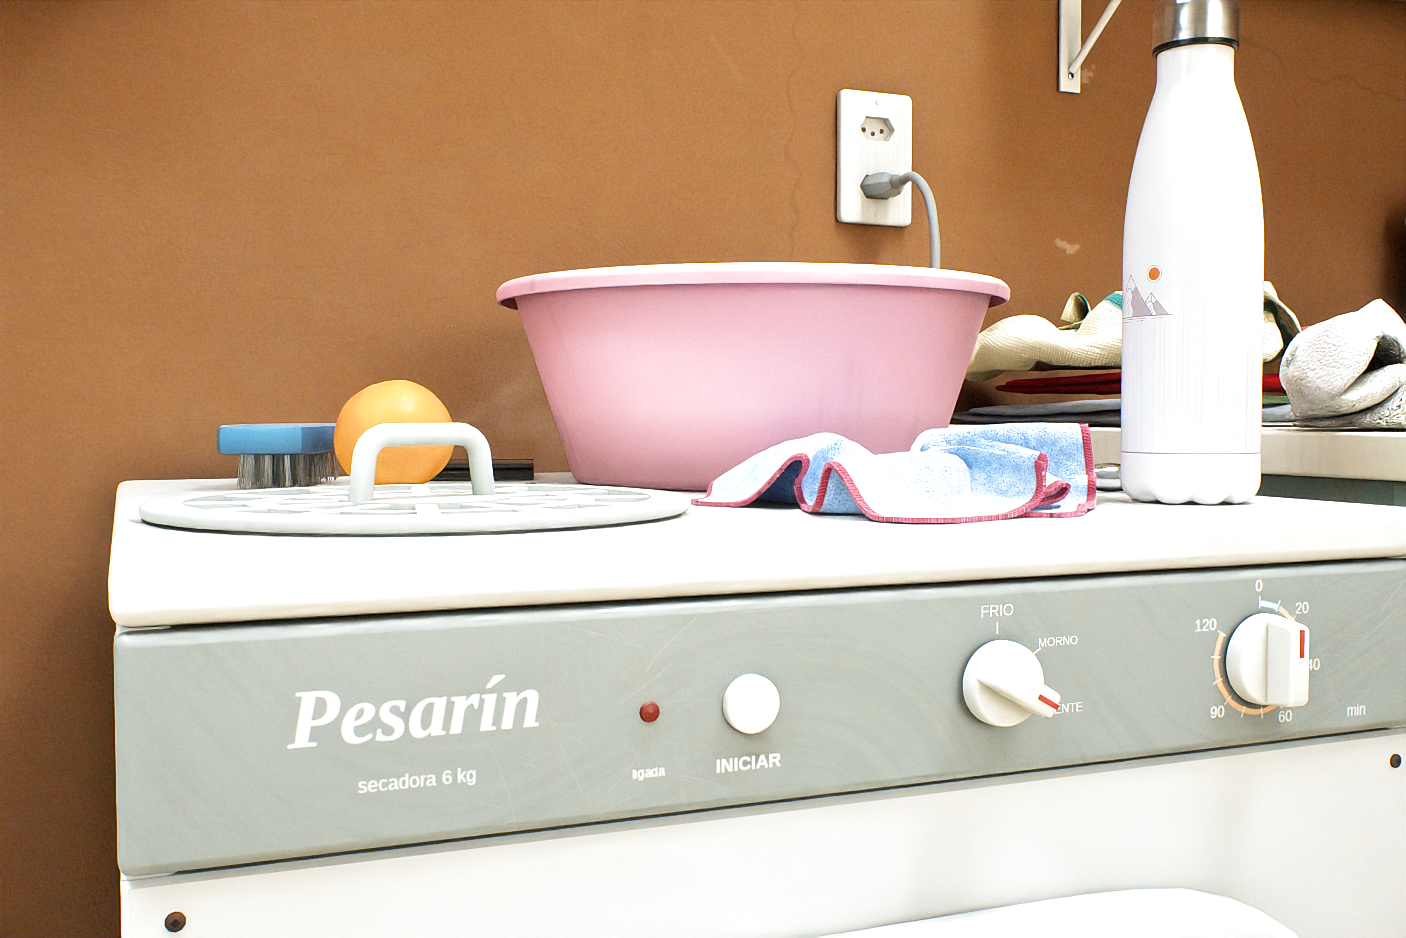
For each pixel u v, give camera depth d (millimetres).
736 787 548
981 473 659
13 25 971
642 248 1173
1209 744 640
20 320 979
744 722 544
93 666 1008
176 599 467
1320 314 1502
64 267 990
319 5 1056
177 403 1025
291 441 836
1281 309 1107
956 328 849
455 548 505
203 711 471
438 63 1095
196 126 1023
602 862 533
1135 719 622
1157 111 720
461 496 670
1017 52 1324
